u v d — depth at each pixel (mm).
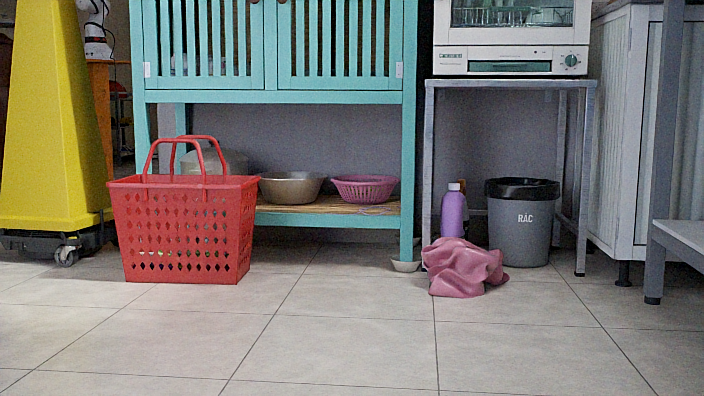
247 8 2440
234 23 2453
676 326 1606
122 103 5944
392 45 2020
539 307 1749
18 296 1820
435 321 1632
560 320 1645
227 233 1906
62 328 1567
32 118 2164
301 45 2054
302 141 2516
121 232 1928
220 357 1395
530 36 1993
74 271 2089
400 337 1520
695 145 1821
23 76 2164
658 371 1335
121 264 2181
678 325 1613
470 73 2029
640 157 1839
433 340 1502
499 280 1921
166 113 2556
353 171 2511
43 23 2140
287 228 2563
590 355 1418
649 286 1771
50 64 2141
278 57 2062
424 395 1220
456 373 1320
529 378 1298
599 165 2088
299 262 2222
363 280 2003
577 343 1488
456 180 2475
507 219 2141
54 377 1290
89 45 3970
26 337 1506
